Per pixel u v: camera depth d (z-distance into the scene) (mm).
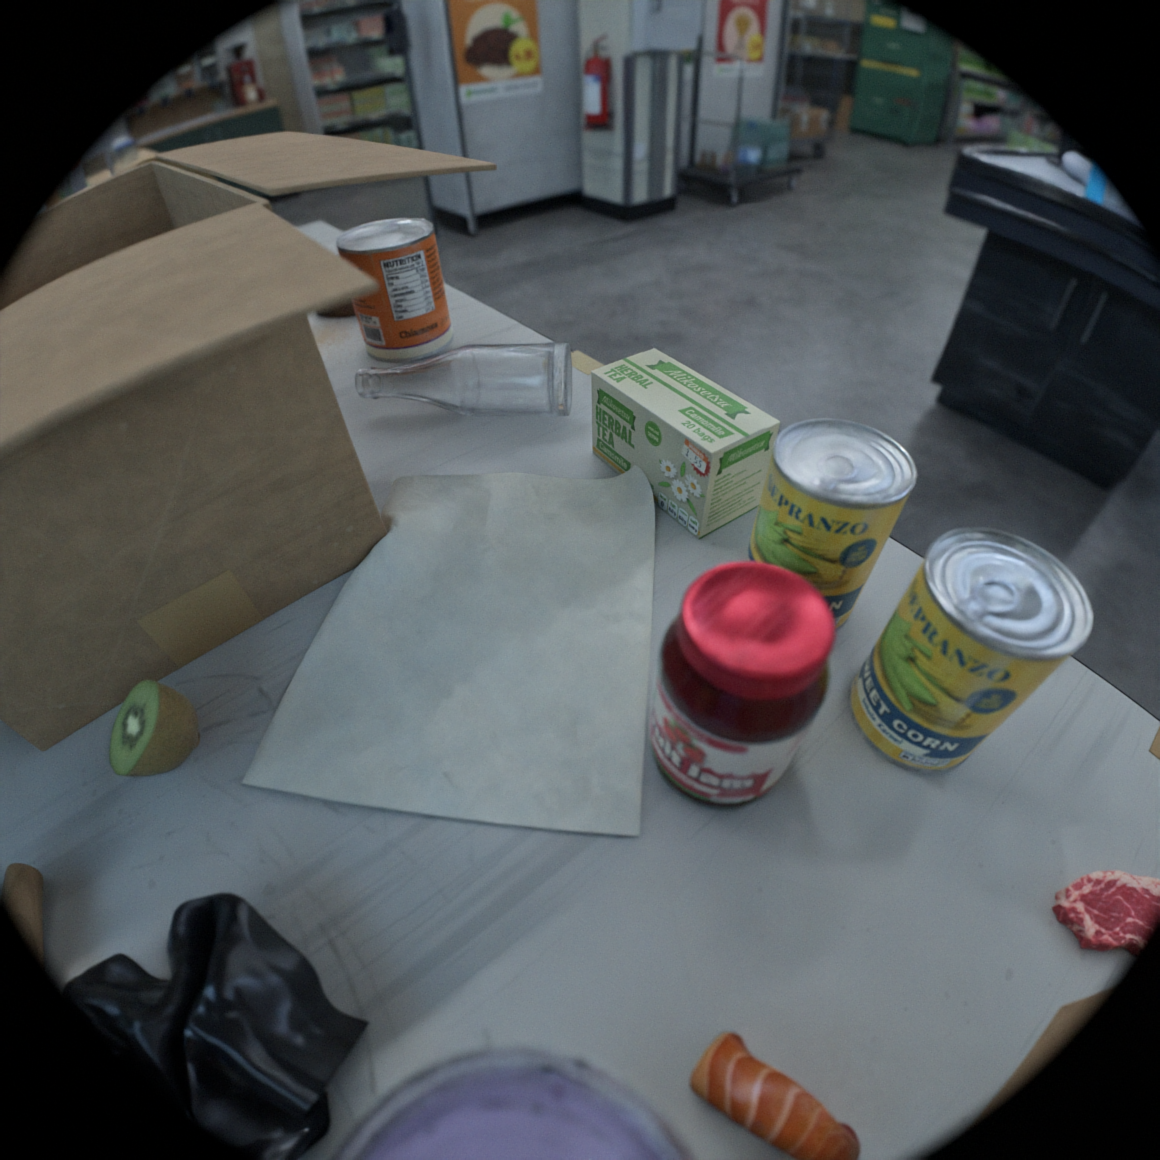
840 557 297
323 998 224
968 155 1363
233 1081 191
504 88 3075
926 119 5654
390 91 4616
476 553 396
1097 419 1622
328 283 182
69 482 248
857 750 302
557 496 444
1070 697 315
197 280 187
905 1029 215
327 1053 203
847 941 241
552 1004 230
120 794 292
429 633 358
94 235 425
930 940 238
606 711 320
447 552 407
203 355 160
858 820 277
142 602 308
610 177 3487
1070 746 295
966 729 255
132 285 188
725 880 262
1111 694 314
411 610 373
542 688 331
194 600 330
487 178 3367
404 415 532
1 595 249
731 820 280
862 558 300
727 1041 210
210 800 291
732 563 238
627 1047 218
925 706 257
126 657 318
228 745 313
